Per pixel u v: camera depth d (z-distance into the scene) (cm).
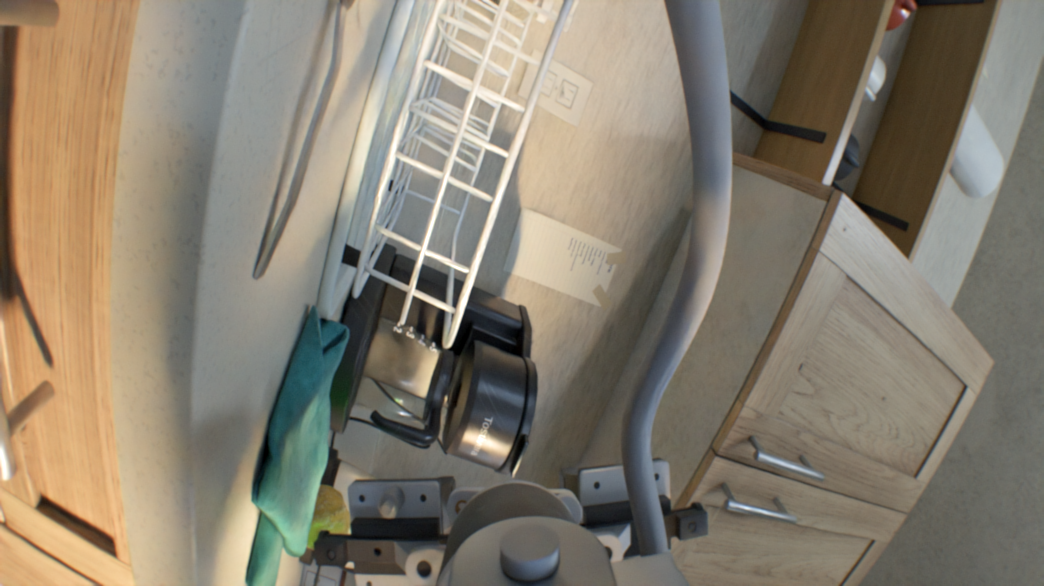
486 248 77.2
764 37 69.2
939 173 60.4
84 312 16.1
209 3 9.5
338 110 22.5
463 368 61.2
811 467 56.5
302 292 26.9
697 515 17.6
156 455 13.8
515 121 70.7
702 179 6.9
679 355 8.7
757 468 58.9
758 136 75.2
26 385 16.8
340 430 51.5
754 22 68.2
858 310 52.7
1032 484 63.4
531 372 57.9
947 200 84.6
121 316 12.0
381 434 87.3
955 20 58.6
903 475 66.8
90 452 18.6
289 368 27.3
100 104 13.5
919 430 64.3
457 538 13.3
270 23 11.3
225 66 10.2
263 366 21.8
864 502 67.0
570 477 24.0
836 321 52.7
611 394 89.8
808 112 63.5
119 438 13.4
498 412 54.1
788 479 60.6
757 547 66.4
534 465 93.7
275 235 16.5
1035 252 73.2
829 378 55.9
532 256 78.3
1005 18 69.4
